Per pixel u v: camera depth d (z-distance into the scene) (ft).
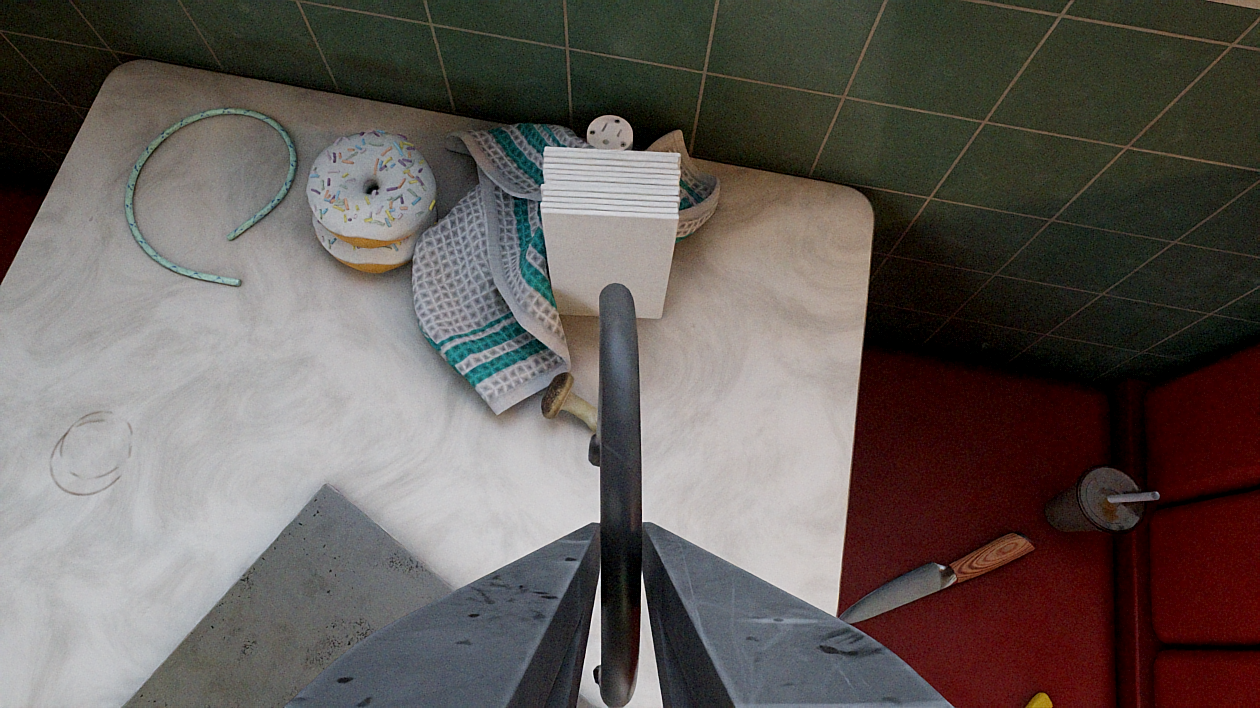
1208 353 2.879
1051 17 1.677
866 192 2.366
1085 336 2.932
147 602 1.872
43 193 3.328
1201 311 2.627
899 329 3.164
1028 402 3.145
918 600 2.873
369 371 2.083
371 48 2.180
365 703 0.235
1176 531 2.751
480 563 1.927
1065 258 2.491
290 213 2.233
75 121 2.855
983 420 3.113
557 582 0.352
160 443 2.000
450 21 2.025
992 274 2.657
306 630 1.827
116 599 1.872
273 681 1.788
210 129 2.317
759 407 2.085
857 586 2.883
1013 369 3.231
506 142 2.246
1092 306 2.727
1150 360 3.011
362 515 1.919
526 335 2.114
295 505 1.959
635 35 1.950
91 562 1.898
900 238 2.560
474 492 1.985
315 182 2.030
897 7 1.727
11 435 1.995
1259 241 2.235
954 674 2.791
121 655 1.831
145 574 1.893
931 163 2.188
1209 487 2.677
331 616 1.839
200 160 2.281
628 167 1.706
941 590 2.888
